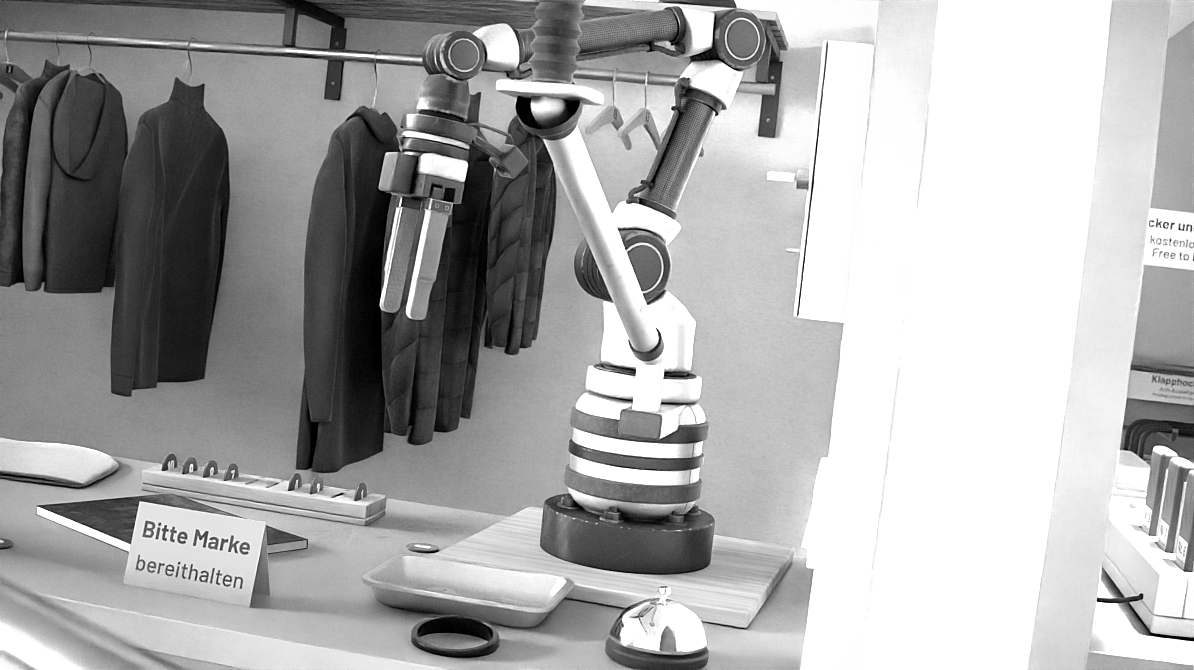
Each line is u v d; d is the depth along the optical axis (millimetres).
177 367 3319
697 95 1408
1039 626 984
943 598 997
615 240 1120
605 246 1118
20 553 1242
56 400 3653
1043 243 970
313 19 3460
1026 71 965
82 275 3301
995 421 983
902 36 978
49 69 3231
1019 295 975
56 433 3659
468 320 3189
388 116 3200
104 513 1394
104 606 1121
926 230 984
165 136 3112
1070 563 978
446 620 1159
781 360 3300
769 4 3256
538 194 3093
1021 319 976
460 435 3453
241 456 3563
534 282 3107
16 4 3611
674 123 1409
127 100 3565
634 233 1370
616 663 1129
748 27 1410
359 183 3071
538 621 1196
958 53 973
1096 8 954
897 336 991
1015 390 980
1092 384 968
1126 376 963
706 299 3324
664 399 1384
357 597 1239
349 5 3218
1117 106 954
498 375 3426
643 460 1375
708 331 3328
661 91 3314
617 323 1401
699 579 1368
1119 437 967
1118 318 962
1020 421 980
